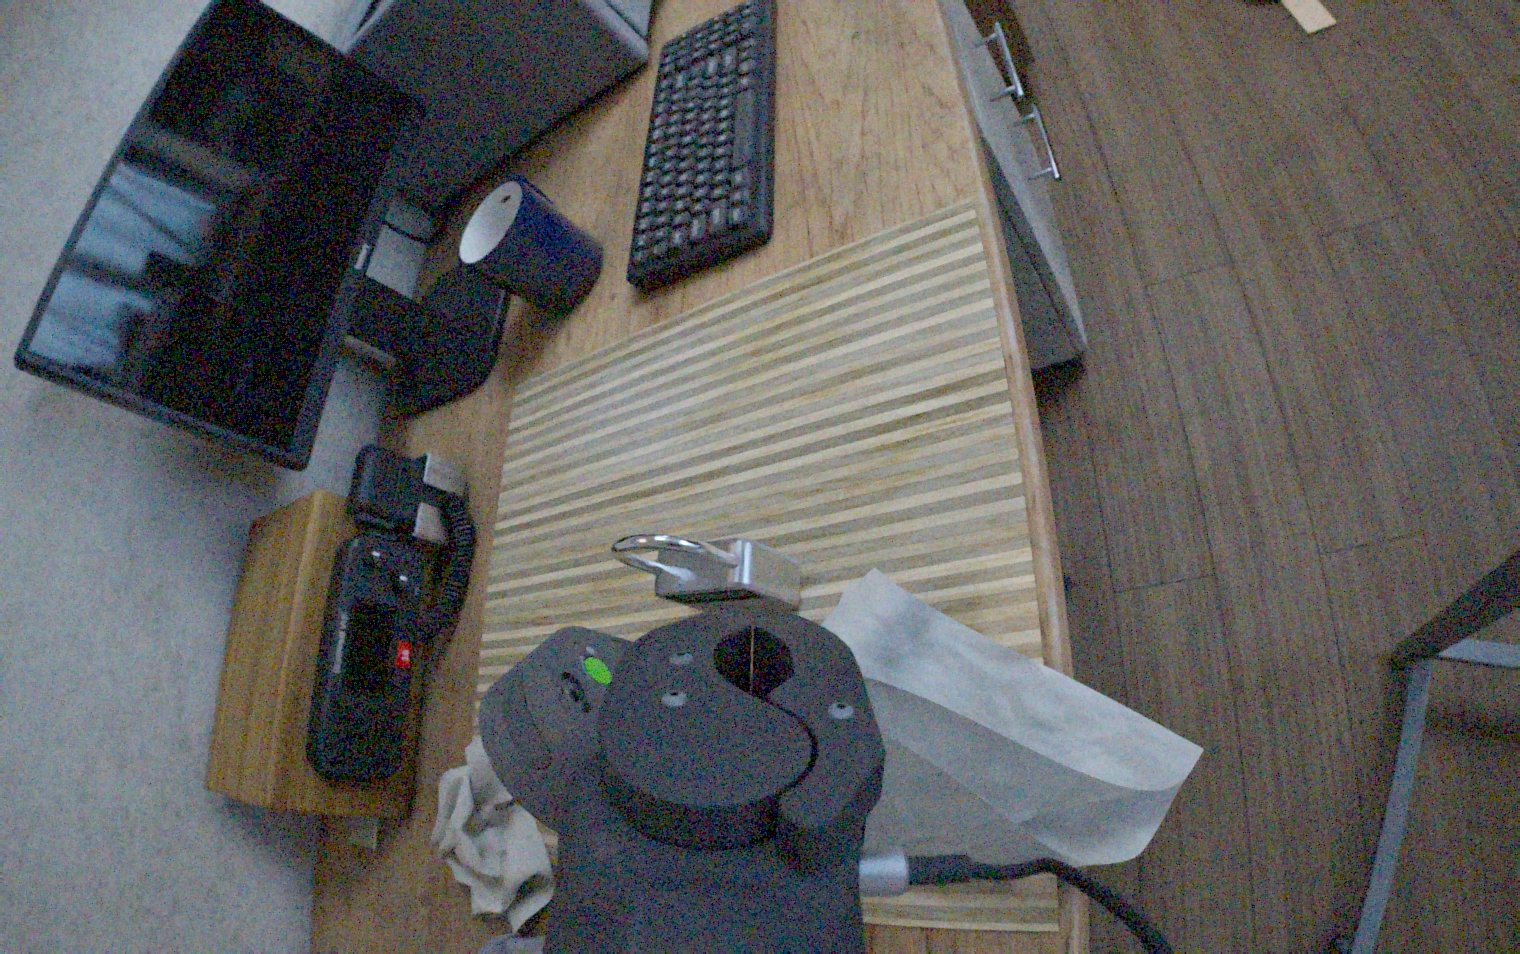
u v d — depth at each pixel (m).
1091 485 1.030
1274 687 0.800
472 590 0.568
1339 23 0.960
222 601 0.592
